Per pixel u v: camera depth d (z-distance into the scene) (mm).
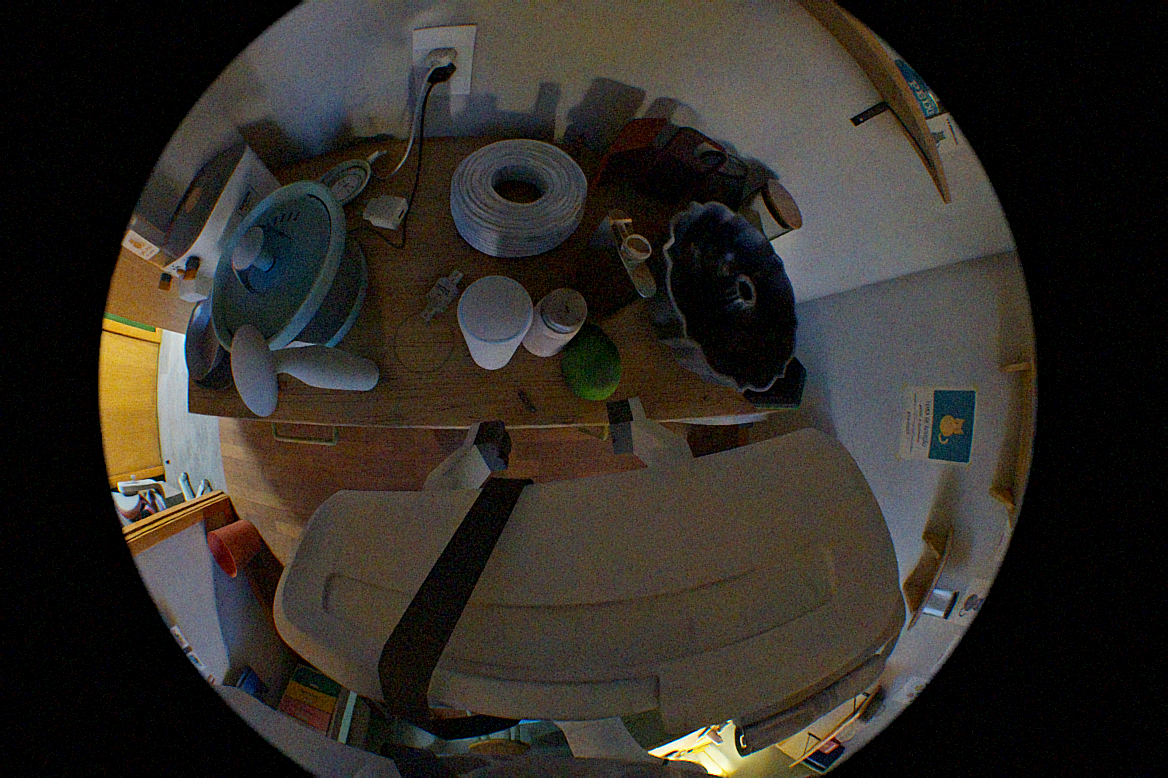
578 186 304
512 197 340
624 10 109
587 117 305
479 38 146
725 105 235
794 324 352
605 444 1215
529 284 343
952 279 265
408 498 86
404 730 624
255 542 668
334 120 199
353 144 268
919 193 162
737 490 65
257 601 584
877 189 246
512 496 79
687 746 501
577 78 229
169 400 492
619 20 126
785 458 68
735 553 52
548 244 322
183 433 550
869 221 354
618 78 225
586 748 198
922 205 182
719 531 58
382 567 63
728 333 419
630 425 112
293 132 173
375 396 289
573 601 52
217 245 127
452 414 314
